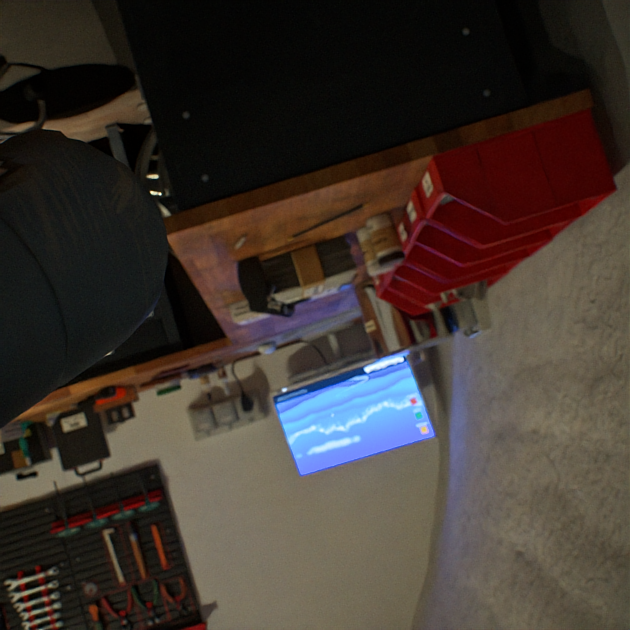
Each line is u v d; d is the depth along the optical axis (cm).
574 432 215.1
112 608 405.5
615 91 169.4
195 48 168.9
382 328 289.5
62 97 323.5
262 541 411.9
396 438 387.6
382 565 411.2
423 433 383.3
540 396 239.1
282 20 169.7
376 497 414.4
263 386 419.3
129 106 350.1
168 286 371.9
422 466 416.0
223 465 415.4
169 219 163.4
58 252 7.6
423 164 169.4
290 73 168.6
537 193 165.1
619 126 171.6
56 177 7.9
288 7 169.9
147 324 353.4
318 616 408.6
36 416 382.4
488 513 295.0
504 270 244.8
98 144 377.9
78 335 7.9
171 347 352.4
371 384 388.4
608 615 185.5
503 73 168.9
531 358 248.6
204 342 421.0
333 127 167.6
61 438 397.2
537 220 184.2
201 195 166.1
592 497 199.9
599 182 165.4
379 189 177.9
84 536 409.4
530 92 212.5
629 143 169.1
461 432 356.1
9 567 407.7
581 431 208.4
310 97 168.2
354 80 168.6
